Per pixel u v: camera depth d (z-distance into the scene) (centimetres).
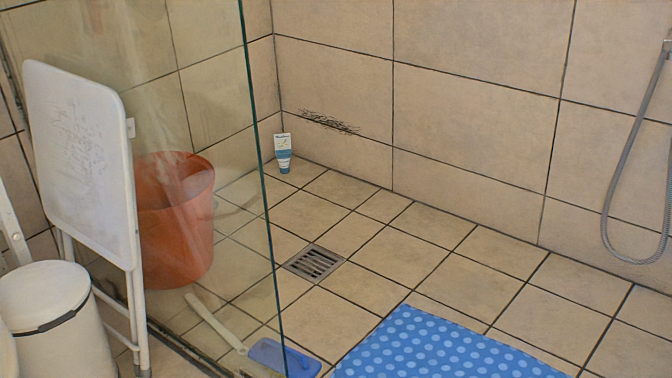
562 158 140.3
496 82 142.7
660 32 115.8
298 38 177.7
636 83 122.7
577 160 138.2
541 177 146.0
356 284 148.0
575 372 121.8
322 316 139.0
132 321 118.9
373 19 157.3
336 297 144.4
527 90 138.6
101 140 103.7
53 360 106.7
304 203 178.6
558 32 128.2
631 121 126.6
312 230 167.6
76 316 106.9
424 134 163.1
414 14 148.9
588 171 137.6
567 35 127.3
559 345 128.0
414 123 163.7
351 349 130.2
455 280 147.2
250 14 173.9
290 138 187.8
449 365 124.6
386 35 156.9
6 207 113.9
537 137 142.1
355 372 123.7
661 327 130.6
